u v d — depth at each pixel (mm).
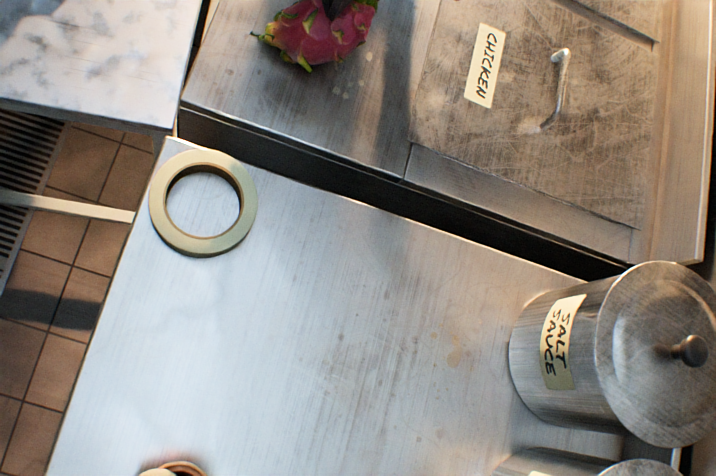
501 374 655
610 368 508
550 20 771
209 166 593
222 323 585
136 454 539
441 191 681
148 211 588
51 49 689
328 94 668
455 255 669
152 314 569
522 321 654
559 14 777
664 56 827
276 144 669
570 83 757
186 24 742
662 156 779
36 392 1222
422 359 634
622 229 741
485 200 694
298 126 650
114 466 531
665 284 540
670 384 515
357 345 618
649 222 756
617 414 501
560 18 776
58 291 1276
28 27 686
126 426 542
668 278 545
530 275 690
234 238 581
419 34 717
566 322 570
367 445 599
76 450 525
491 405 644
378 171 668
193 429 557
